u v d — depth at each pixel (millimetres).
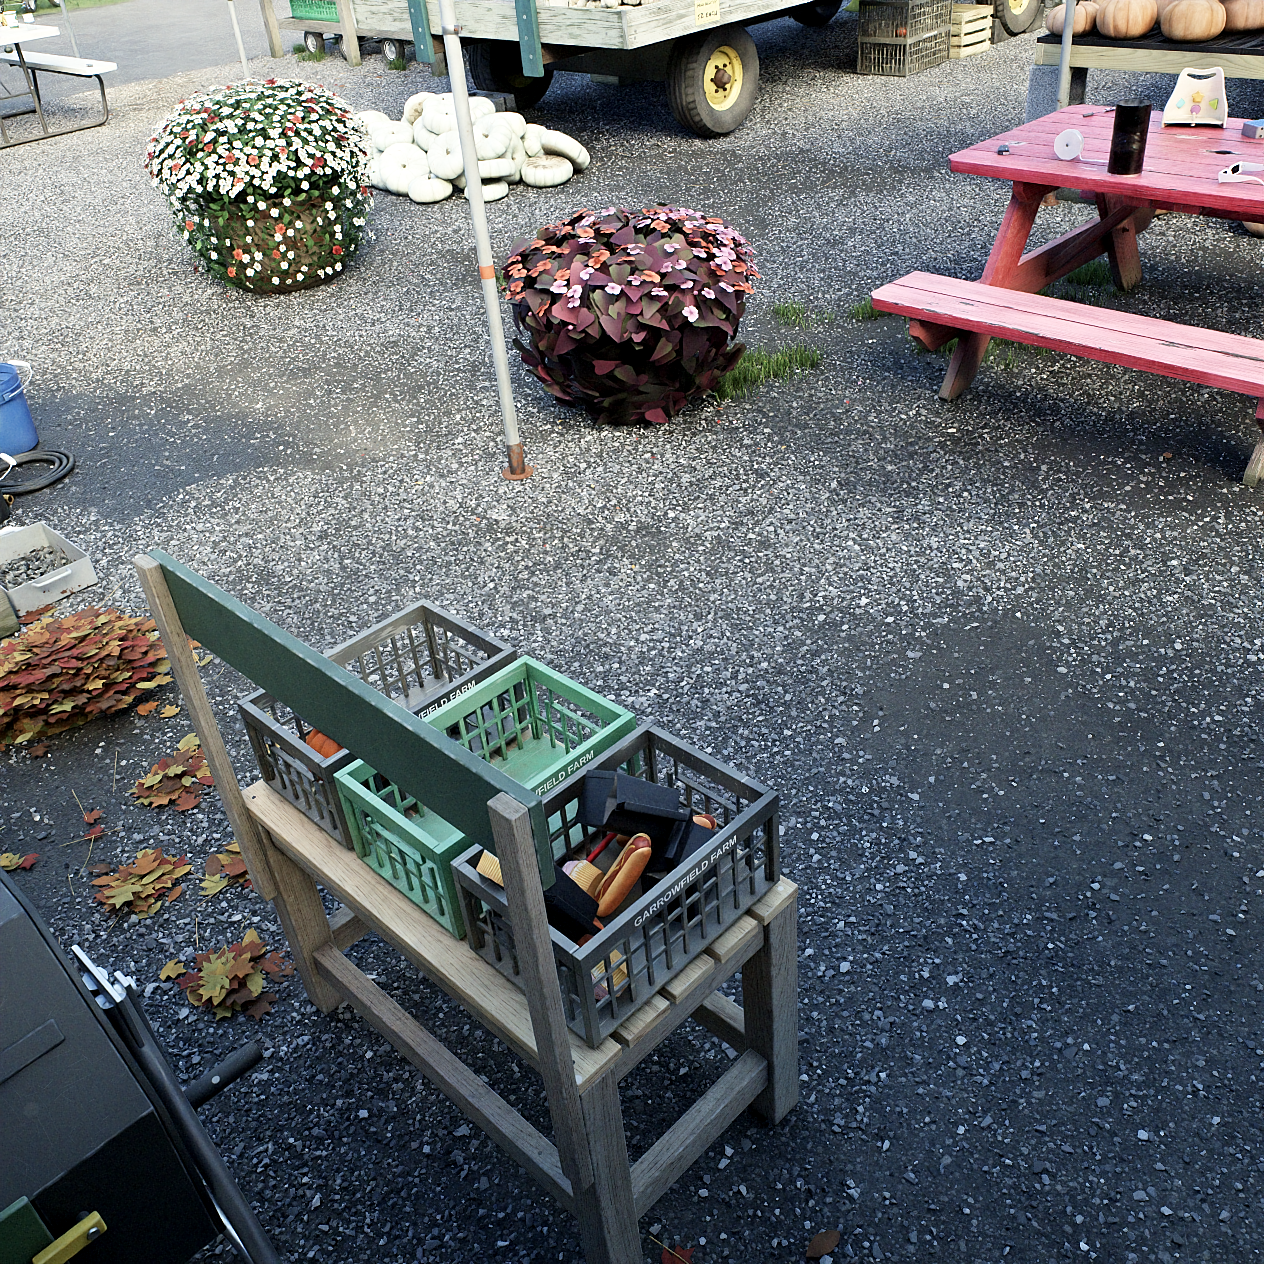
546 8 6583
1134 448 3681
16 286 6041
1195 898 2228
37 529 3671
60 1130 1098
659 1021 1517
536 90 8504
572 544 3472
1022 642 2918
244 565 3536
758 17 8619
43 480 4080
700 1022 1958
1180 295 4665
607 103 8496
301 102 5280
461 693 1836
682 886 1475
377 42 11685
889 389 4179
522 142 7024
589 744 1683
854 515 3475
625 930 1417
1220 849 2321
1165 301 4636
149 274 6018
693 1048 2047
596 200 6473
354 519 3706
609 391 3987
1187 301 4618
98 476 4123
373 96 9456
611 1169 1562
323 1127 1978
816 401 4137
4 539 3610
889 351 4454
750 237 5720
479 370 4628
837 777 2577
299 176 5117
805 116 7685
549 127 8044
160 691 3044
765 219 5938
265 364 4867
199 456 4190
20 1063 1096
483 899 1491
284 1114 2009
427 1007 2166
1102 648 2869
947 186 6138
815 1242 1750
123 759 2829
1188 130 3968
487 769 1227
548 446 4026
